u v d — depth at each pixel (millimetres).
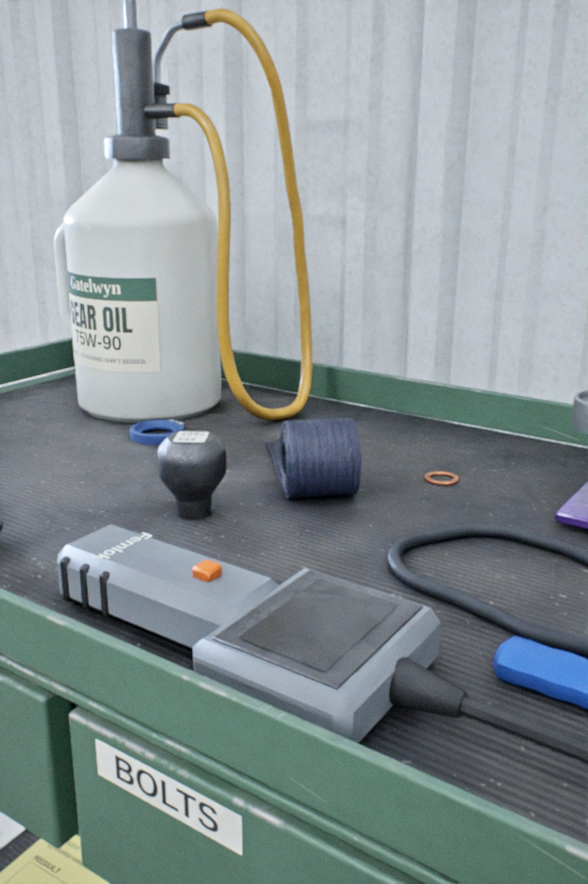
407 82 810
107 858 411
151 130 755
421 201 812
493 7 749
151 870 392
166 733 360
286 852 334
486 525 550
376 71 822
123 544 461
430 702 359
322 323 937
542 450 717
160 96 775
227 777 345
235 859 354
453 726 369
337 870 320
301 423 601
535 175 759
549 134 747
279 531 559
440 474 659
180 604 412
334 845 322
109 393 775
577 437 728
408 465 680
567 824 316
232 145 928
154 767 370
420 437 748
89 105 1047
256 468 671
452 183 799
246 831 345
